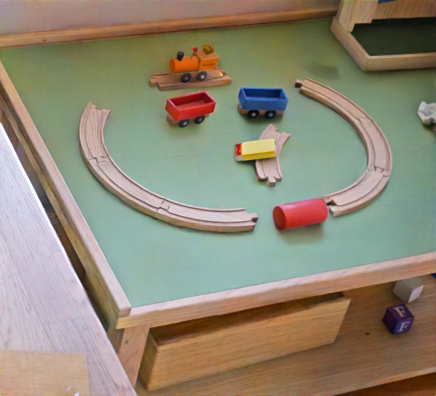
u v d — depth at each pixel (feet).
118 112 6.676
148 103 6.787
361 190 6.345
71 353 3.654
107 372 3.629
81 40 7.224
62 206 5.927
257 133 6.699
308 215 6.018
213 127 6.687
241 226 5.979
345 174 6.504
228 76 7.072
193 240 5.897
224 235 5.959
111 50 7.177
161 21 7.413
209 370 6.860
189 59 6.897
